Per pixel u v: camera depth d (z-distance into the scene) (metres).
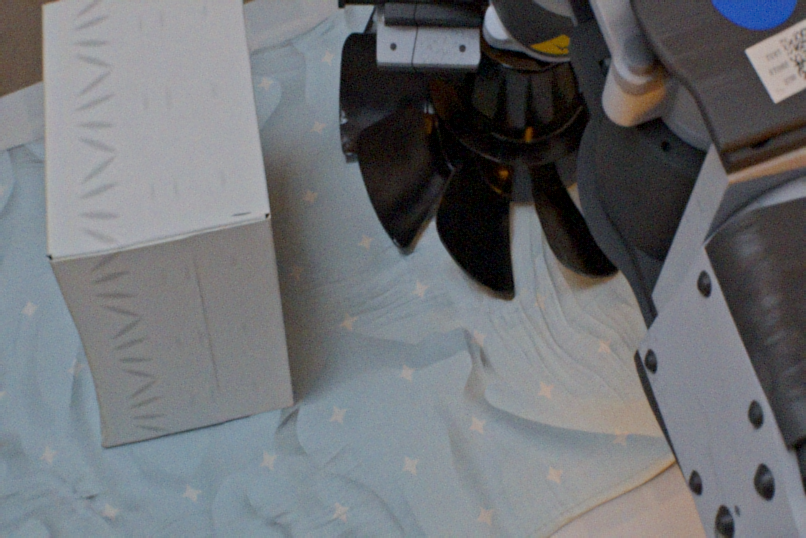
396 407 0.551
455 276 0.584
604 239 0.392
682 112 0.345
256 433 0.543
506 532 0.523
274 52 0.649
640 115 0.344
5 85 0.861
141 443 0.542
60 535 0.521
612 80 0.338
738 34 0.318
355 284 0.582
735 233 0.303
